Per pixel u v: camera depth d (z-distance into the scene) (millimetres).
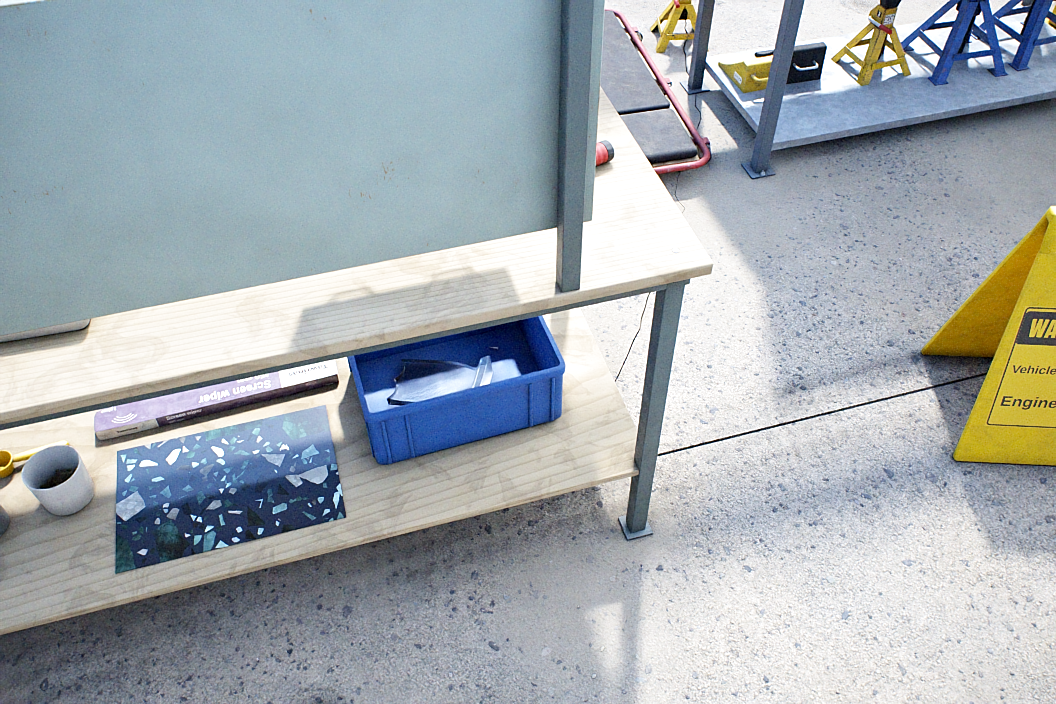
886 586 1923
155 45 973
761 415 2233
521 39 1089
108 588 1668
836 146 2979
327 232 1209
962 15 2959
